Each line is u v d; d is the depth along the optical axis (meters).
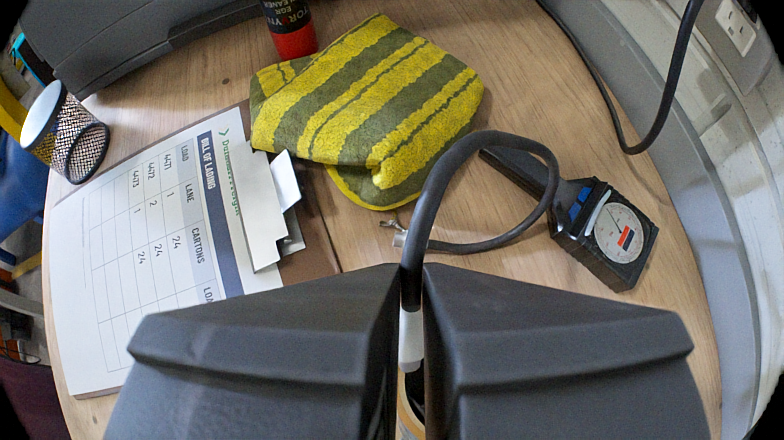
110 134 0.310
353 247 0.263
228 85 0.320
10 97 0.527
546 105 0.303
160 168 0.287
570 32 0.330
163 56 0.344
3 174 0.744
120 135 0.308
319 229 0.265
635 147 0.226
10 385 0.316
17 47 0.601
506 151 0.262
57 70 0.250
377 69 0.265
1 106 0.474
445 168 0.111
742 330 0.182
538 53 0.326
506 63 0.320
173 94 0.321
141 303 0.246
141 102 0.321
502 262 0.256
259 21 0.352
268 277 0.253
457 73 0.280
